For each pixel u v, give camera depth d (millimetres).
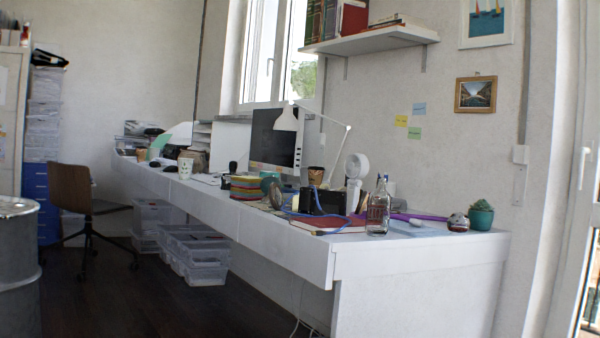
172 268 3423
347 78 2354
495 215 1576
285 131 2451
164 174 2623
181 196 2253
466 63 1705
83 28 3921
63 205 3018
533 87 1455
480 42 1639
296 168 2376
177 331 2317
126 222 4280
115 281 2987
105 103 4088
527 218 1463
